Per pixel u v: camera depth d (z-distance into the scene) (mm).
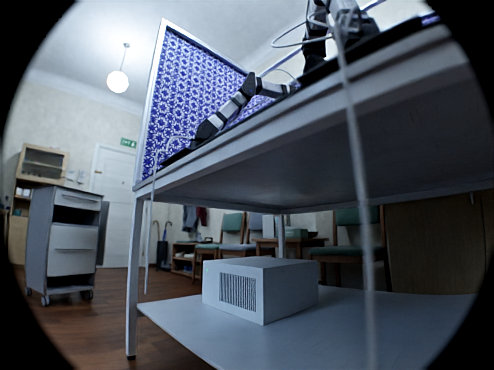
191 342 578
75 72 3277
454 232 1007
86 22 2404
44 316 1096
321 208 1434
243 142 460
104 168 3736
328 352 511
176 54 1303
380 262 1635
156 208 4296
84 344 885
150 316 772
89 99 3688
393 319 689
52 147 2987
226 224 2880
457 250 981
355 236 1811
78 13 2231
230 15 2538
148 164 1082
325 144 512
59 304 1400
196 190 990
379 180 832
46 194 1490
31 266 1401
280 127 389
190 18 2555
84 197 1685
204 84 1421
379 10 1897
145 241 4029
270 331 663
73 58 2974
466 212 979
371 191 1032
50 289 1371
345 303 930
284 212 1650
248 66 3288
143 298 1823
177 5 2368
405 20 237
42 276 1329
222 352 527
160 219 4316
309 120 345
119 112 4059
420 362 392
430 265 1062
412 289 1102
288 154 572
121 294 1903
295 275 871
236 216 2796
